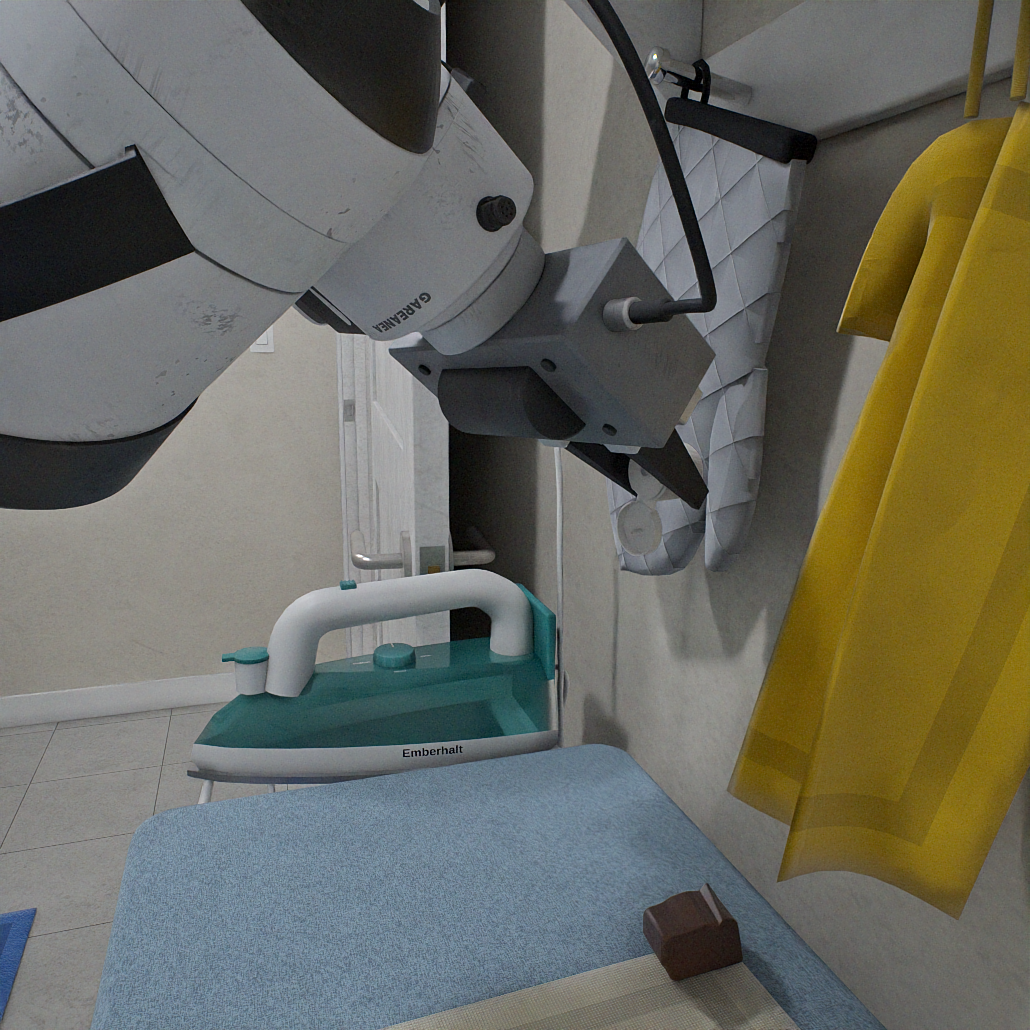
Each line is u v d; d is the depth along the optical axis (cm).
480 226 28.1
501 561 108.1
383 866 50.2
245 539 268.4
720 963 42.0
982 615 32.0
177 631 267.4
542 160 86.0
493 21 98.8
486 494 113.1
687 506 50.2
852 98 40.9
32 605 252.3
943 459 30.8
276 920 45.5
